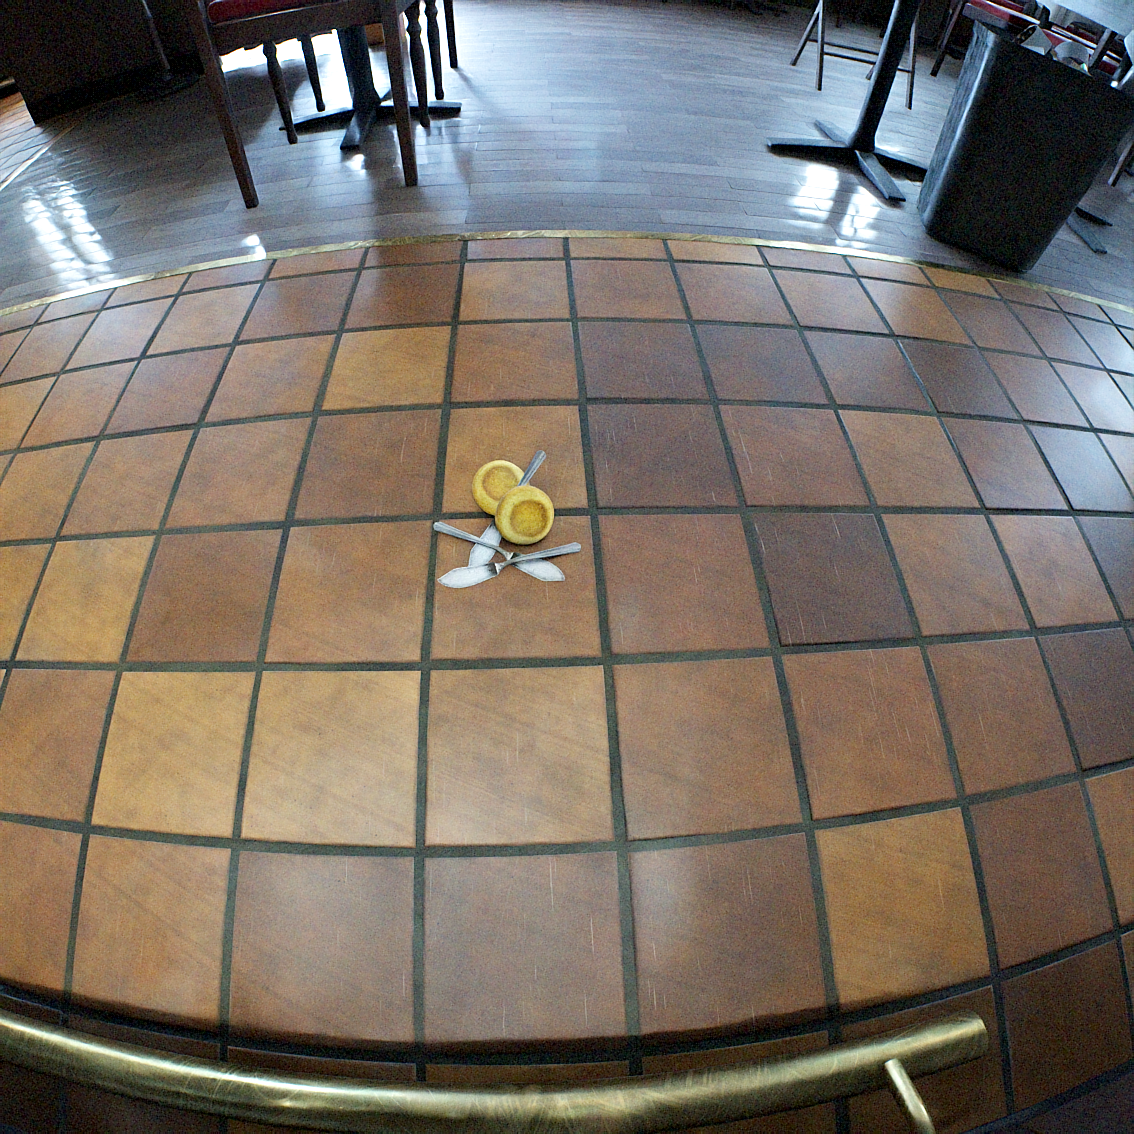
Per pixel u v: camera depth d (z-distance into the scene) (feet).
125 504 2.466
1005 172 3.163
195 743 1.941
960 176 3.363
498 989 1.601
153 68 6.238
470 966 1.633
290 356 2.947
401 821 1.848
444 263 3.384
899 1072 0.922
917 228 3.954
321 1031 1.507
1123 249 4.432
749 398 2.822
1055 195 3.103
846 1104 1.399
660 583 2.301
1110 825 1.787
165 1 5.443
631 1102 0.948
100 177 4.603
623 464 2.587
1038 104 2.663
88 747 1.903
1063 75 2.419
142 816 1.798
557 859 1.804
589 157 4.230
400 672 2.105
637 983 1.616
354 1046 1.493
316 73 4.645
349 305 3.175
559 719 2.031
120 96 6.448
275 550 2.350
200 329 3.110
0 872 1.635
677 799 1.901
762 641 2.188
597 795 1.906
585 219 3.669
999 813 1.846
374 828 1.832
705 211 3.801
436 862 1.789
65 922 1.585
